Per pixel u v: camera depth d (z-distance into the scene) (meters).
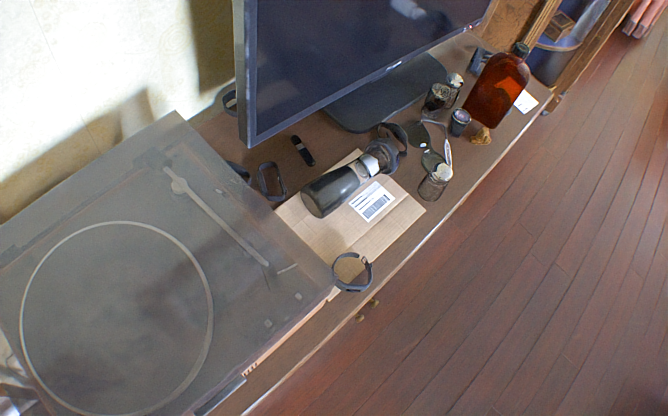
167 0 0.560
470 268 1.500
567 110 2.053
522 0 1.338
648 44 2.716
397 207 0.741
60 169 0.622
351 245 0.692
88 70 0.539
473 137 0.845
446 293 1.438
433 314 1.393
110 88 0.596
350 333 1.325
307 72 0.646
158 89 0.680
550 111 1.911
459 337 1.360
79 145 0.623
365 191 0.749
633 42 2.662
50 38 0.454
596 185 1.810
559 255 1.580
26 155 0.545
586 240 1.637
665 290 1.559
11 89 0.455
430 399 1.241
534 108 0.941
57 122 0.556
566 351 1.369
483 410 1.235
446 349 1.334
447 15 0.830
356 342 1.312
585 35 1.543
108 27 0.515
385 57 0.788
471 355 1.331
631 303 1.504
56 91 0.518
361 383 1.246
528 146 1.861
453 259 1.510
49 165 0.597
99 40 0.519
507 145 0.863
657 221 1.762
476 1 0.875
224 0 0.645
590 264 1.577
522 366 1.326
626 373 1.338
